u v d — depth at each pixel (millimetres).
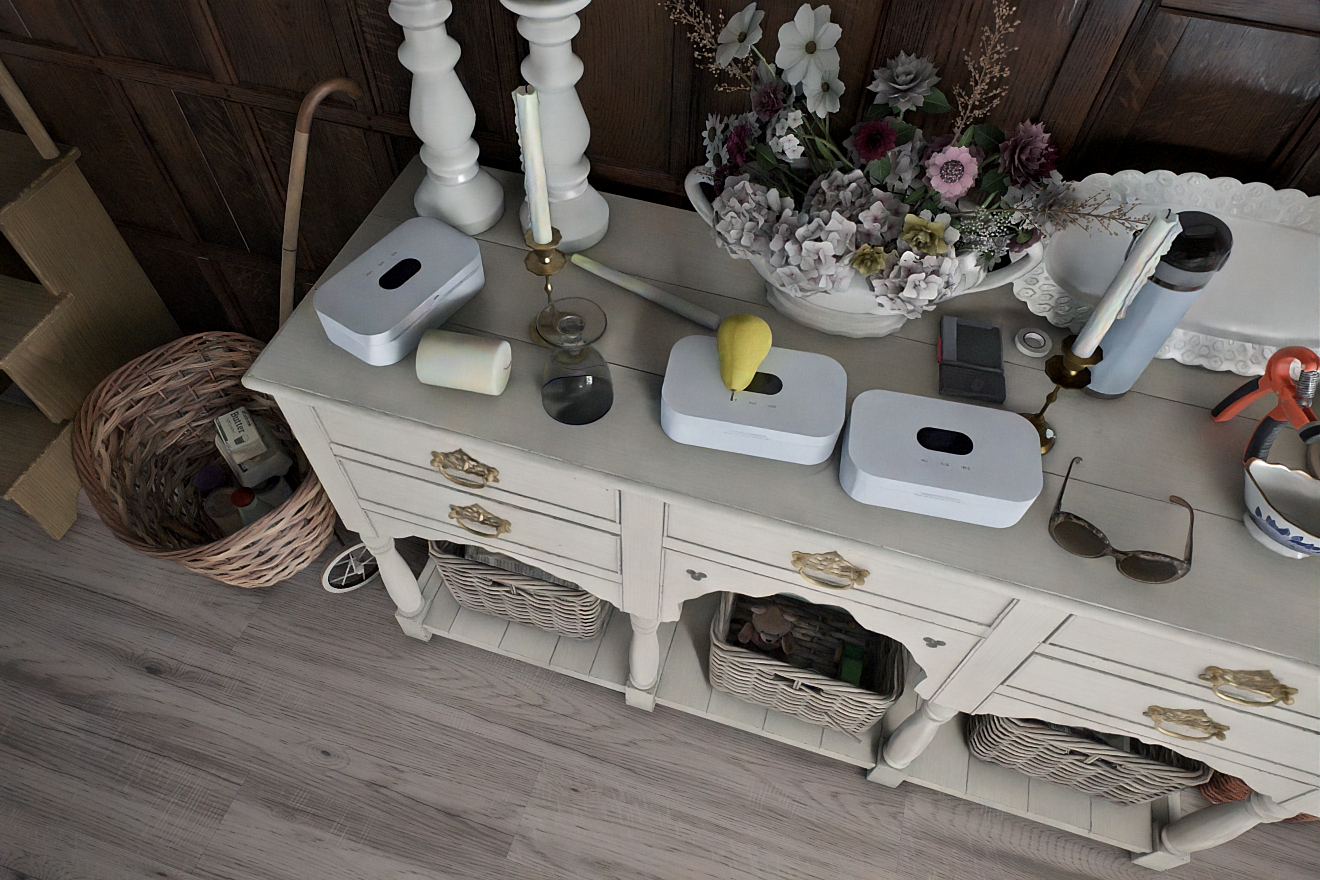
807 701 1549
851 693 1438
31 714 1696
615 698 1744
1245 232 1041
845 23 1095
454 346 1044
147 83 1536
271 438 1748
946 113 1142
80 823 1582
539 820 1604
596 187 1430
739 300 1202
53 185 1685
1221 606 942
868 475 962
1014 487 955
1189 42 994
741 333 998
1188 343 1133
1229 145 1072
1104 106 1074
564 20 1010
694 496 1011
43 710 1701
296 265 1826
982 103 1117
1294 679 961
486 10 1225
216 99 1520
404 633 1815
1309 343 1097
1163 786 1434
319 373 1104
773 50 1152
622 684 1671
